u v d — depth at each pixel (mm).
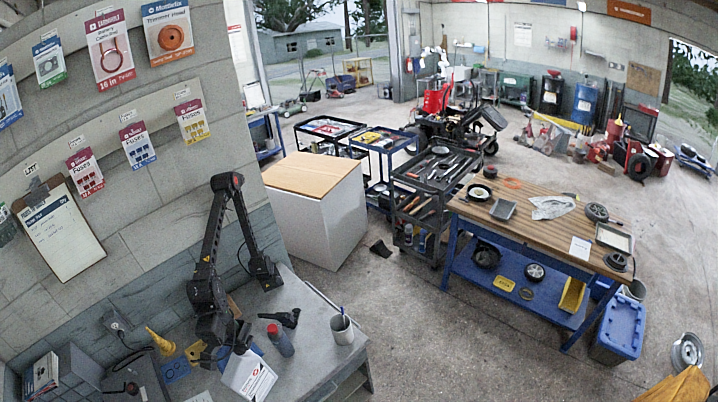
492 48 5984
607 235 1152
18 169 361
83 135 520
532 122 5165
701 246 1514
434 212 2177
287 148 4925
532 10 4733
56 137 459
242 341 597
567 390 1116
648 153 2862
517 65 5729
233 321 603
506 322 1693
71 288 564
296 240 2376
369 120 5833
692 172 2789
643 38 3058
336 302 2064
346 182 2226
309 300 1064
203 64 754
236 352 616
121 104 599
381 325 1848
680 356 786
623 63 3709
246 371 622
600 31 3790
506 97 6090
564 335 1464
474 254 2056
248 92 4014
